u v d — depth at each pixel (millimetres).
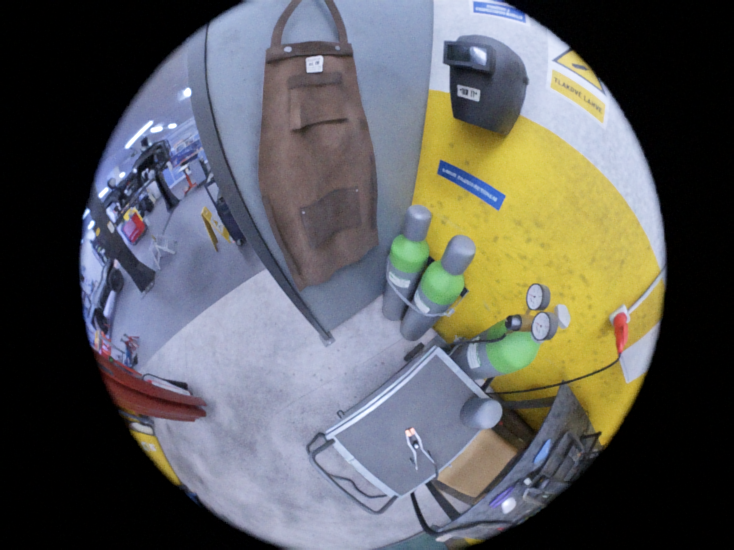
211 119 168
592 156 141
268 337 1303
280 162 343
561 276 401
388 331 1386
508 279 627
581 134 136
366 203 649
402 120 490
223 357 1127
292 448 770
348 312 1257
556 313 281
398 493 263
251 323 1361
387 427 444
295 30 109
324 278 731
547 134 238
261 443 739
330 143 385
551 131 221
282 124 277
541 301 267
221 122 196
